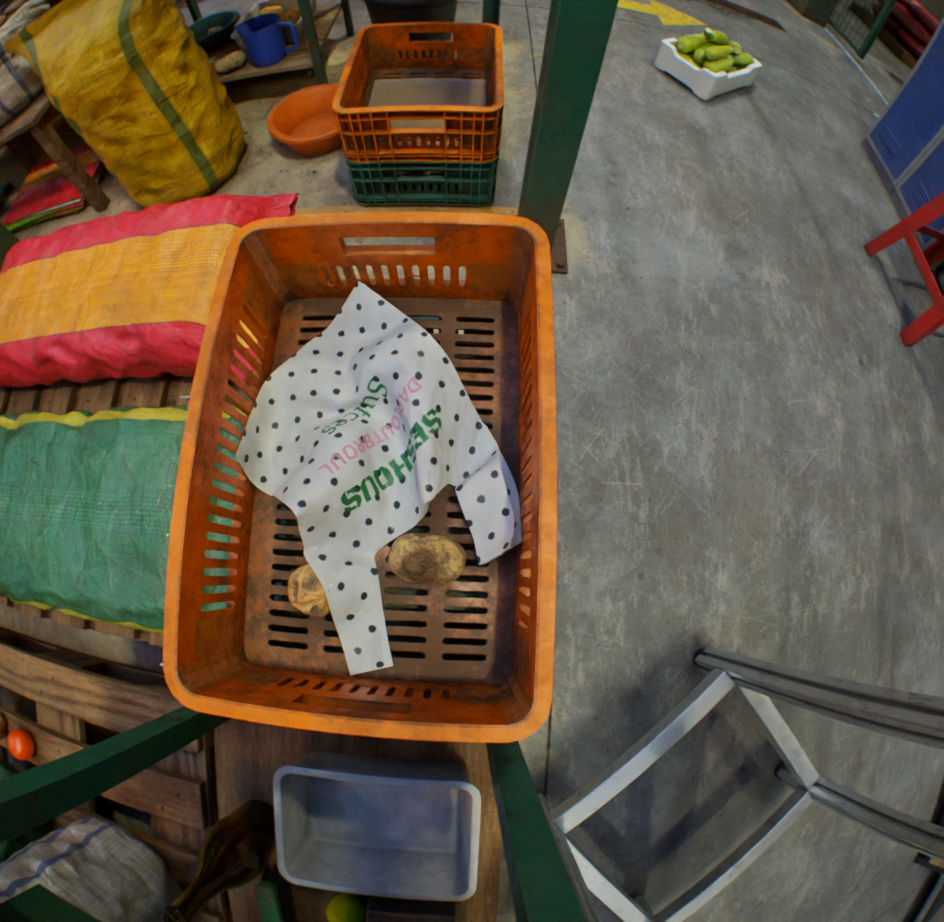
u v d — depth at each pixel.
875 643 0.842
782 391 0.963
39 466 0.609
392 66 0.968
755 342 0.988
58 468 0.611
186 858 0.619
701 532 0.897
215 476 0.464
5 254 0.816
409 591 0.701
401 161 0.901
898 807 0.736
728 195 1.084
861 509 0.908
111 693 0.682
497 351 0.608
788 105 1.216
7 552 0.578
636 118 1.140
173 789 0.650
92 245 0.698
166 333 0.655
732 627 0.857
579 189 1.068
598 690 0.835
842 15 1.710
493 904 0.573
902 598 0.862
